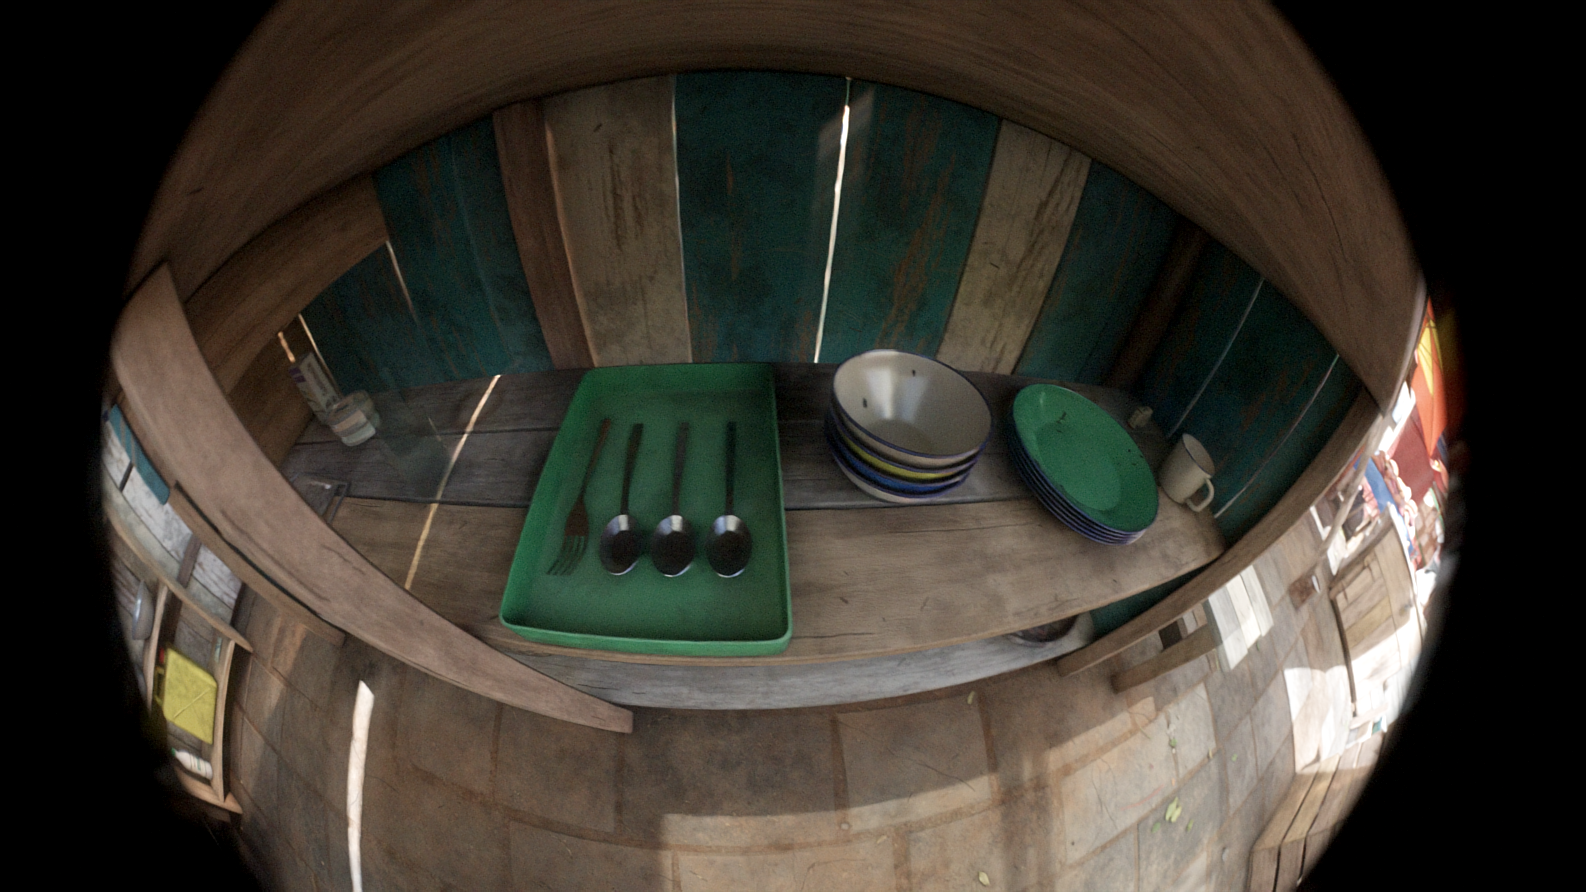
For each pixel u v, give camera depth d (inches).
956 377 13.47
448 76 3.11
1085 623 24.90
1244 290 10.02
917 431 14.47
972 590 12.14
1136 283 17.13
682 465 14.44
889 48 5.39
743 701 22.12
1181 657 17.39
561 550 12.12
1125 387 21.79
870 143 13.37
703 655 10.30
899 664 23.90
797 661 10.81
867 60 7.19
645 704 21.48
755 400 17.69
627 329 20.06
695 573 12.17
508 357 20.37
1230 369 12.49
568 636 9.17
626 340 20.58
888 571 12.64
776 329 20.78
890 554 13.07
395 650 5.96
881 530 13.70
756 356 22.05
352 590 4.94
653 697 21.81
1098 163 12.05
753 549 12.85
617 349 20.96
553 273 15.31
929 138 12.96
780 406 17.71
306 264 6.54
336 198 6.91
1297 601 22.01
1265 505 9.98
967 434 12.64
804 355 22.16
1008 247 16.78
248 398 9.23
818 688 22.86
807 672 23.57
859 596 12.04
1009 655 23.83
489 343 19.39
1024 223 15.61
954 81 7.38
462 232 14.02
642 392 17.73
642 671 22.89
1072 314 19.55
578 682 21.77
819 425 17.29
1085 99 3.92
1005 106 8.77
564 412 16.98
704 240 16.73
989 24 2.51
